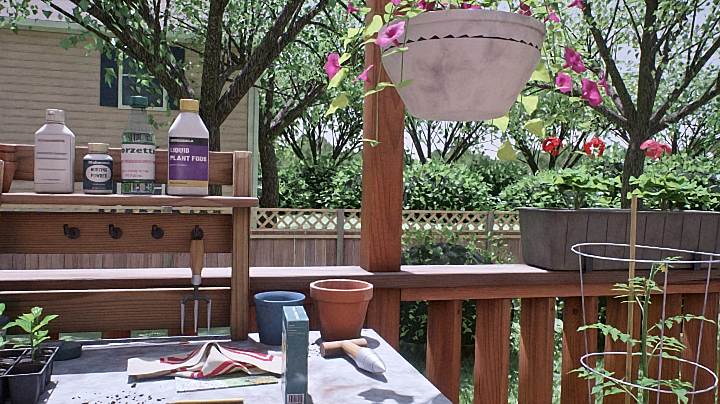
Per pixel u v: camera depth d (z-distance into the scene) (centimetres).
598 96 92.7
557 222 152.9
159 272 137.1
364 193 150.2
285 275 137.9
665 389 171.1
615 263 158.9
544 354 159.3
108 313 123.5
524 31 92.3
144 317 125.4
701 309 174.9
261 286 136.3
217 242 128.7
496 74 93.2
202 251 124.0
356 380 102.2
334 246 795.4
